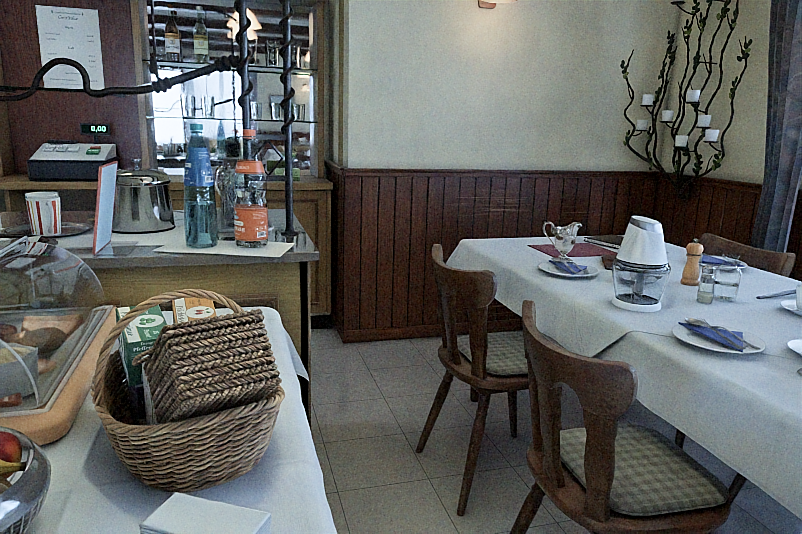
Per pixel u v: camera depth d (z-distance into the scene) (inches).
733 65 124.80
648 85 141.14
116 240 64.64
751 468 45.14
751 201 120.89
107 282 58.76
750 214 121.25
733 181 124.05
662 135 145.50
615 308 66.01
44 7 124.26
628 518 48.71
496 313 143.68
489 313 142.77
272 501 30.80
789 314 65.95
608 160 142.87
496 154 134.33
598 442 46.31
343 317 132.79
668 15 138.29
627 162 144.50
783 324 62.40
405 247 132.69
